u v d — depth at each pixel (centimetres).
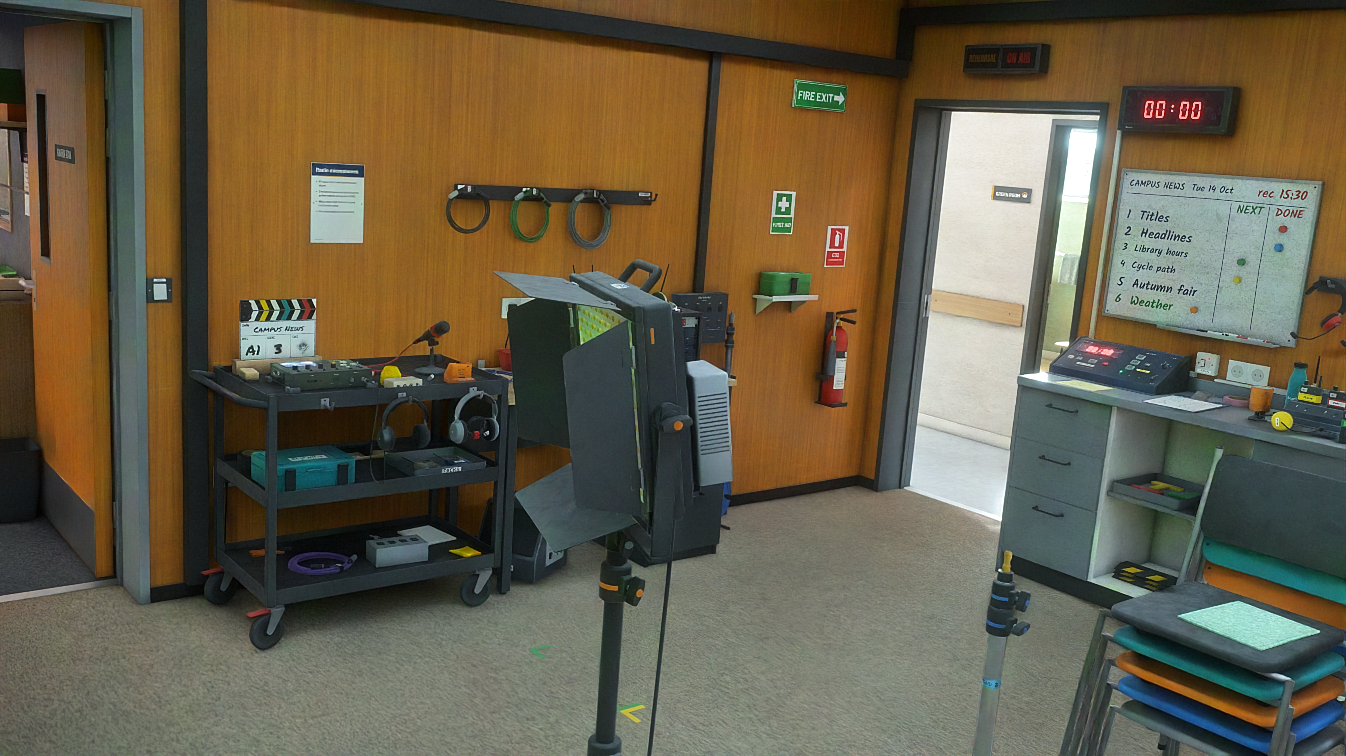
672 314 154.7
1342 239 473.7
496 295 514.5
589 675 415.0
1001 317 789.3
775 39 581.3
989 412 804.3
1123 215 543.3
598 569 518.0
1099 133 550.9
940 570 548.1
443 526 499.5
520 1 494.5
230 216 440.0
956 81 611.5
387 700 386.5
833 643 457.2
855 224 639.7
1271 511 313.1
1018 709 412.5
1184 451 526.5
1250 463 319.1
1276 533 311.3
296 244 457.1
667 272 568.7
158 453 440.8
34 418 544.8
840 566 543.8
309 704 380.1
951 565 556.1
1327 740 301.7
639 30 525.3
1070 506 519.4
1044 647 468.0
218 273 441.4
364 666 409.5
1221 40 505.5
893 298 652.0
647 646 442.3
